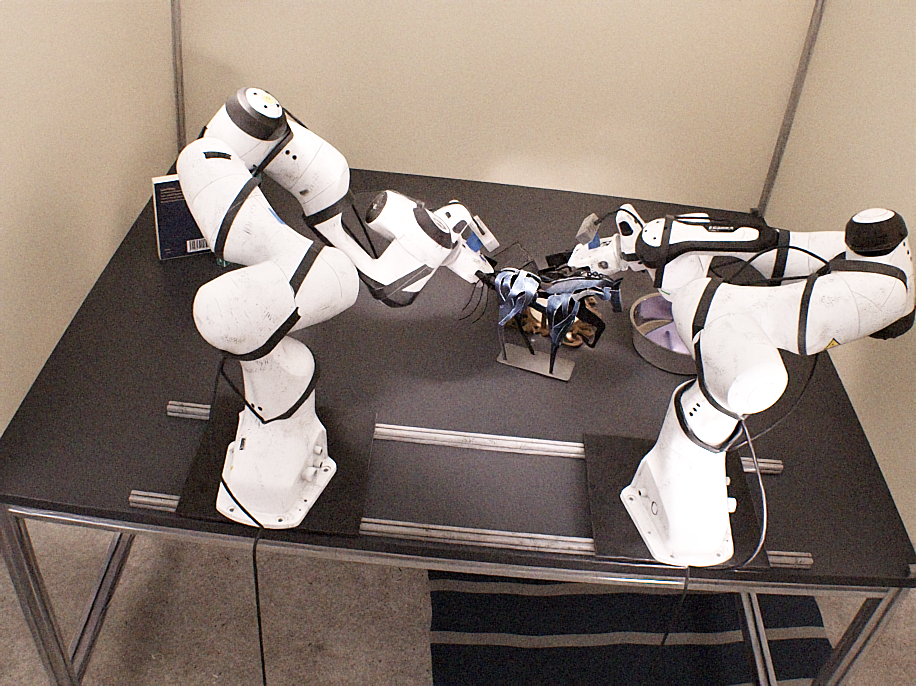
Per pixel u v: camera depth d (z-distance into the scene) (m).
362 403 1.706
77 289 1.843
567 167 2.453
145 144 2.174
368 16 2.235
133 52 1.997
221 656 2.182
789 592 1.489
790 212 2.286
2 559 2.336
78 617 2.221
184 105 2.397
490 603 2.389
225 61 2.319
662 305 1.994
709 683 2.223
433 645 2.259
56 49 1.584
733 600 2.452
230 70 2.334
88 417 1.601
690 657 2.287
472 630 2.312
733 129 2.357
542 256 2.196
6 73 1.403
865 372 1.785
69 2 1.607
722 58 2.245
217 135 1.442
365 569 2.456
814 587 1.489
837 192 2.000
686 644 2.321
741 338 1.263
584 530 1.495
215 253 1.362
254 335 1.273
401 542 1.441
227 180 1.348
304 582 2.399
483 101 2.355
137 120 2.092
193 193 1.357
